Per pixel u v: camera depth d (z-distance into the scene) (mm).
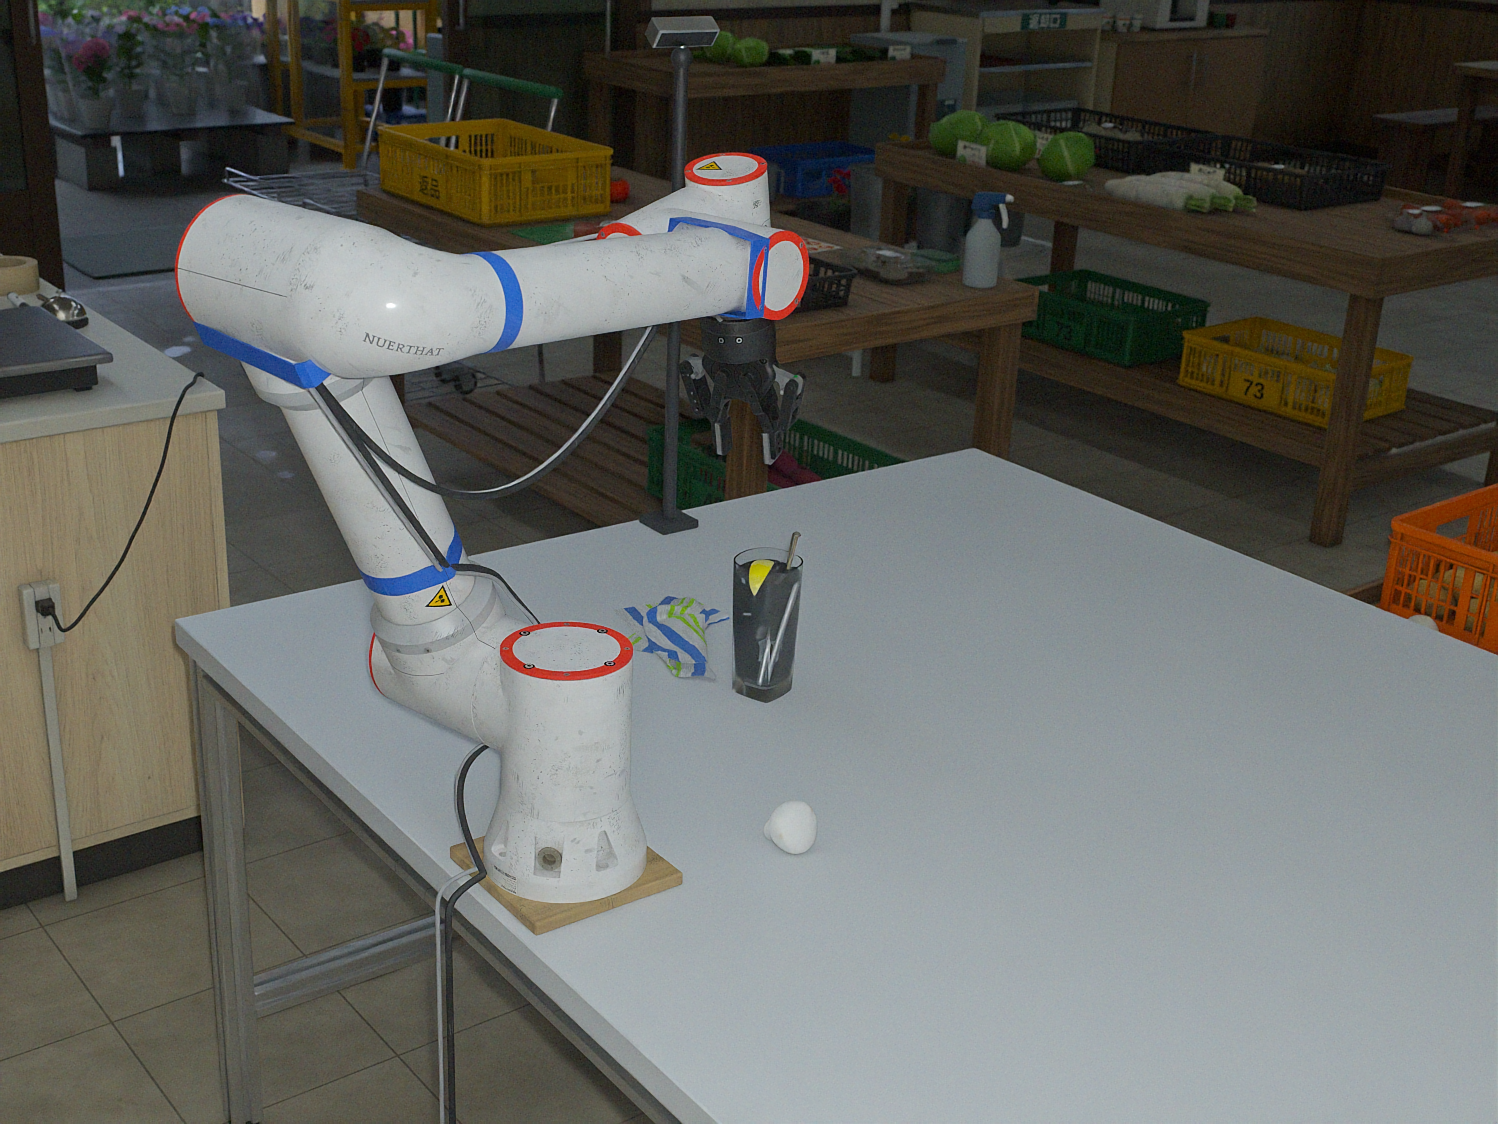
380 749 1896
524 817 1613
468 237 4196
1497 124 9792
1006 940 1614
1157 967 1585
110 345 3038
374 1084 2547
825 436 4222
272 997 2391
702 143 7980
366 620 2197
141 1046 2604
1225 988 1560
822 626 2235
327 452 1496
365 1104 2507
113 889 2977
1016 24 8260
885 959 1579
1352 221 4943
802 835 1719
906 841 1766
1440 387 6122
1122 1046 1478
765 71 7179
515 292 1393
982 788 1870
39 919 2889
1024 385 5942
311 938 2870
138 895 2963
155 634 2896
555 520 4626
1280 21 10105
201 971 2777
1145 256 7882
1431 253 4486
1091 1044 1479
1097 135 5557
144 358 2975
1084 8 8493
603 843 1628
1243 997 1548
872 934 1614
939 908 1658
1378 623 2314
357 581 2307
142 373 2896
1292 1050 1483
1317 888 1716
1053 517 2629
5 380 2711
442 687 1642
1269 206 5101
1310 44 10329
